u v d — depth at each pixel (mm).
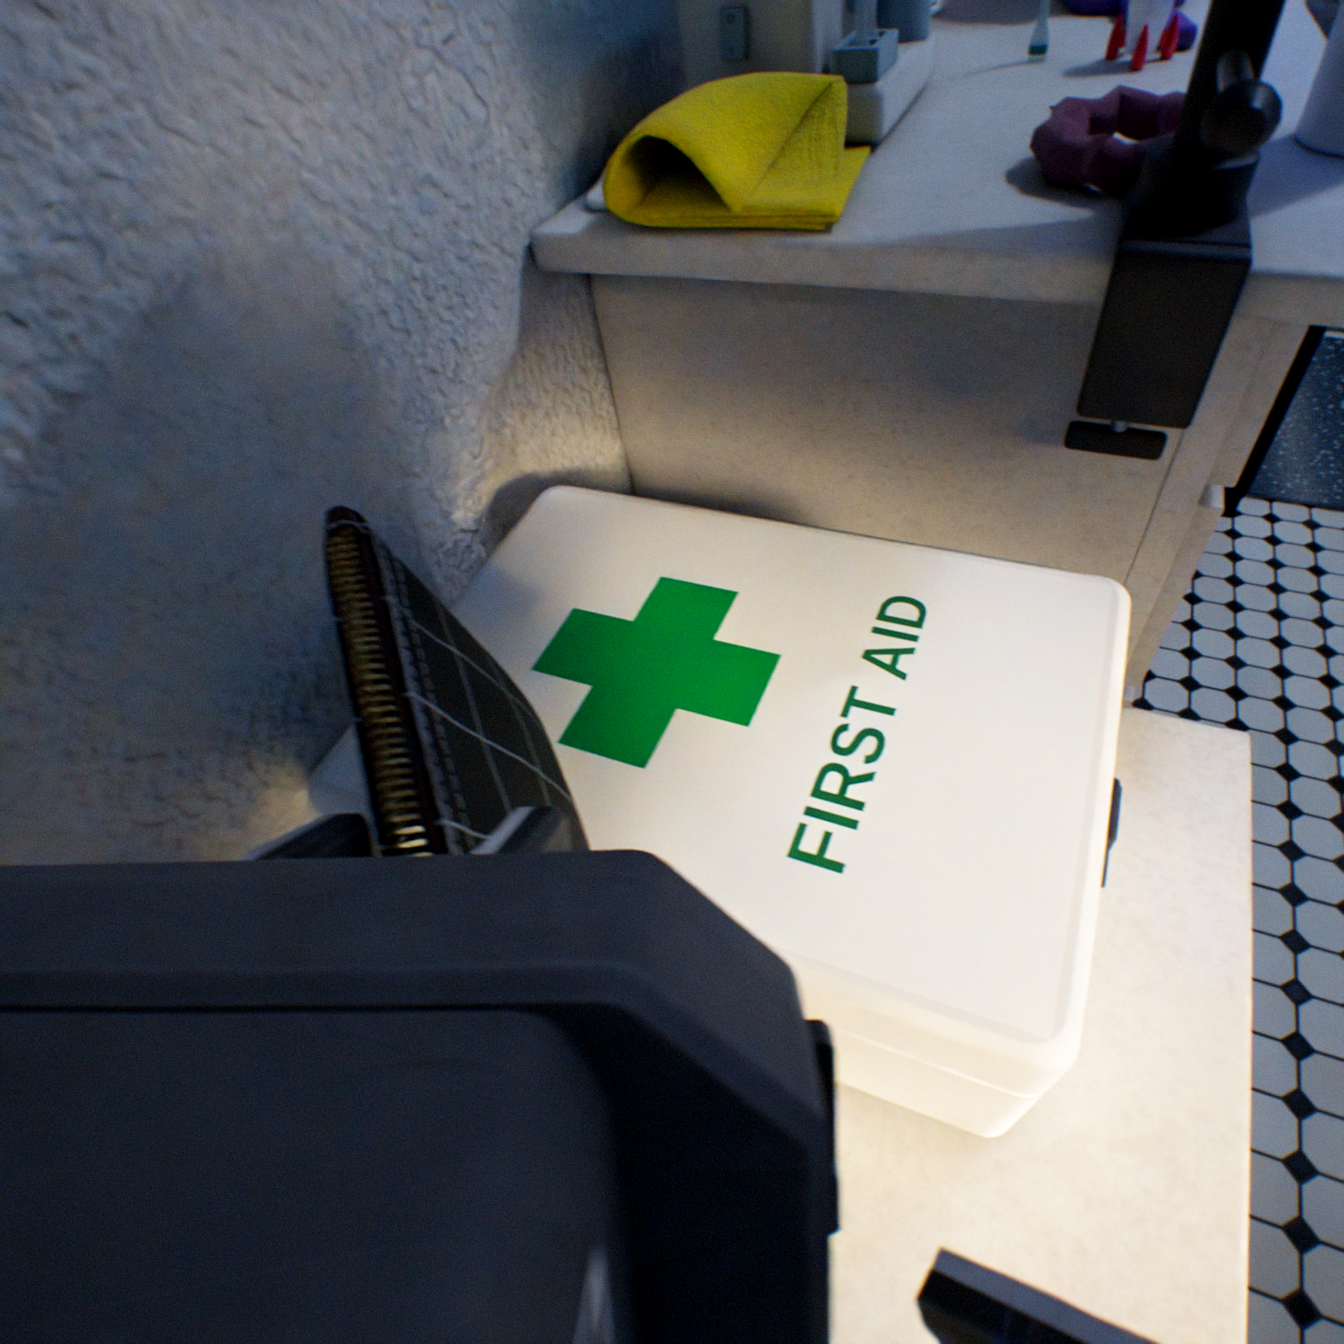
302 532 305
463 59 320
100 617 240
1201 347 286
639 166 379
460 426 376
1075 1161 256
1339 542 1246
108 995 61
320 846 129
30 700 226
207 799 292
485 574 345
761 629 303
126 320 227
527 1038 57
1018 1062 197
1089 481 411
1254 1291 670
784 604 310
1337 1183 712
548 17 360
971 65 492
